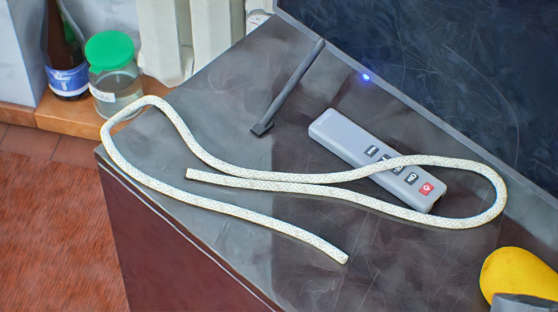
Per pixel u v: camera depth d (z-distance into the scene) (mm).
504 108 1091
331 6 1200
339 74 1326
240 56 1342
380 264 1168
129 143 1262
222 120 1282
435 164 1230
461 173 1239
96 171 2111
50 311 1931
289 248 1179
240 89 1311
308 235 1177
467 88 1115
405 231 1193
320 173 1238
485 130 1137
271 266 1166
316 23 1243
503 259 1104
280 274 1160
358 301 1141
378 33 1168
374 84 1317
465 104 1134
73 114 2137
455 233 1192
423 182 1208
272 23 1375
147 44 1924
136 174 1224
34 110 2139
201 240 1185
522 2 979
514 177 1152
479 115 1129
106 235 2025
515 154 1125
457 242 1185
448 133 1273
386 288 1151
